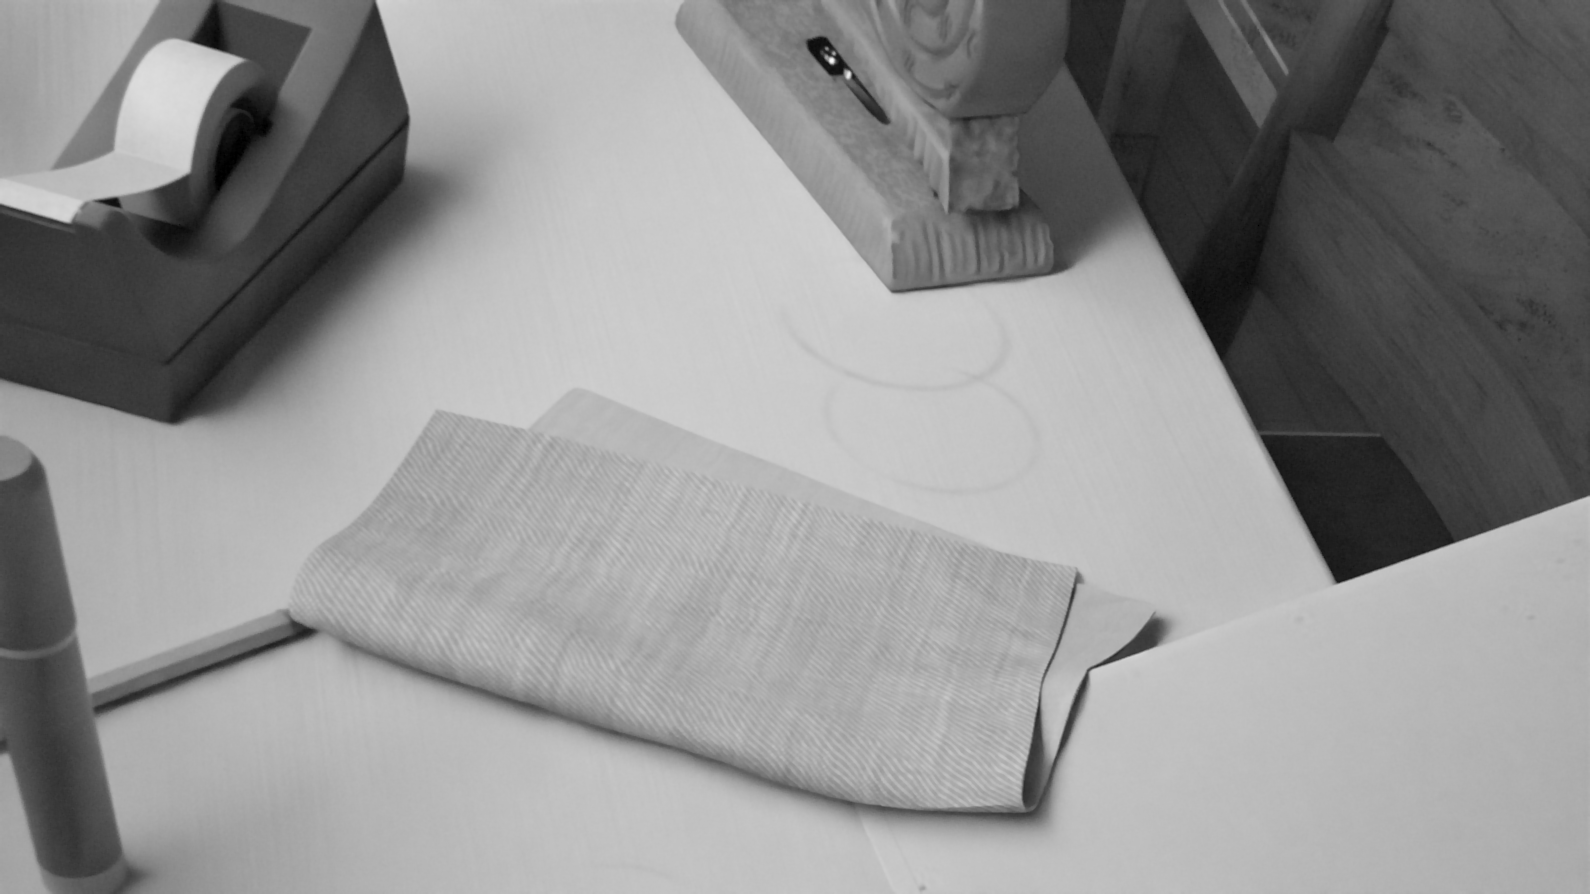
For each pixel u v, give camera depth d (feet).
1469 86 2.536
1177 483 2.179
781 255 2.233
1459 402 2.573
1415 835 1.737
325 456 1.834
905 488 2.042
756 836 1.699
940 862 1.715
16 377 1.771
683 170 2.281
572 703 1.681
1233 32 3.784
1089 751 1.782
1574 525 1.937
